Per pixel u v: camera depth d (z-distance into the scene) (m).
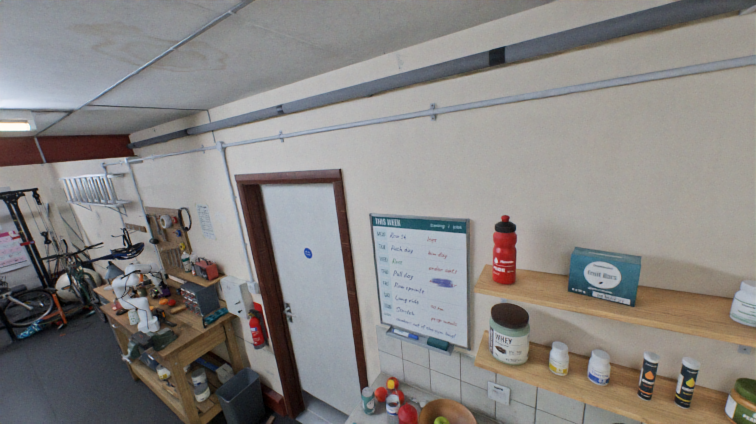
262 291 2.041
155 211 2.728
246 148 1.717
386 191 1.248
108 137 2.532
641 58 0.719
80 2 0.550
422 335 1.338
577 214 0.883
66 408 2.704
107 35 0.694
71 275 4.326
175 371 2.025
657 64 0.706
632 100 0.748
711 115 0.681
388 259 1.331
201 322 2.287
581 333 0.970
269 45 0.869
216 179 2.004
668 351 0.851
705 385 0.825
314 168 1.450
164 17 0.639
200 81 1.173
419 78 0.970
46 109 1.360
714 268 0.749
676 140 0.724
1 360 3.551
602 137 0.801
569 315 0.975
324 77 1.265
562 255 0.937
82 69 0.898
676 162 0.734
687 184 0.734
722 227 0.721
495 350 0.995
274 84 1.358
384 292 1.402
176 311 2.472
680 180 0.739
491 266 1.060
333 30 0.810
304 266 1.887
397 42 0.966
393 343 1.467
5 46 0.693
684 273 0.784
